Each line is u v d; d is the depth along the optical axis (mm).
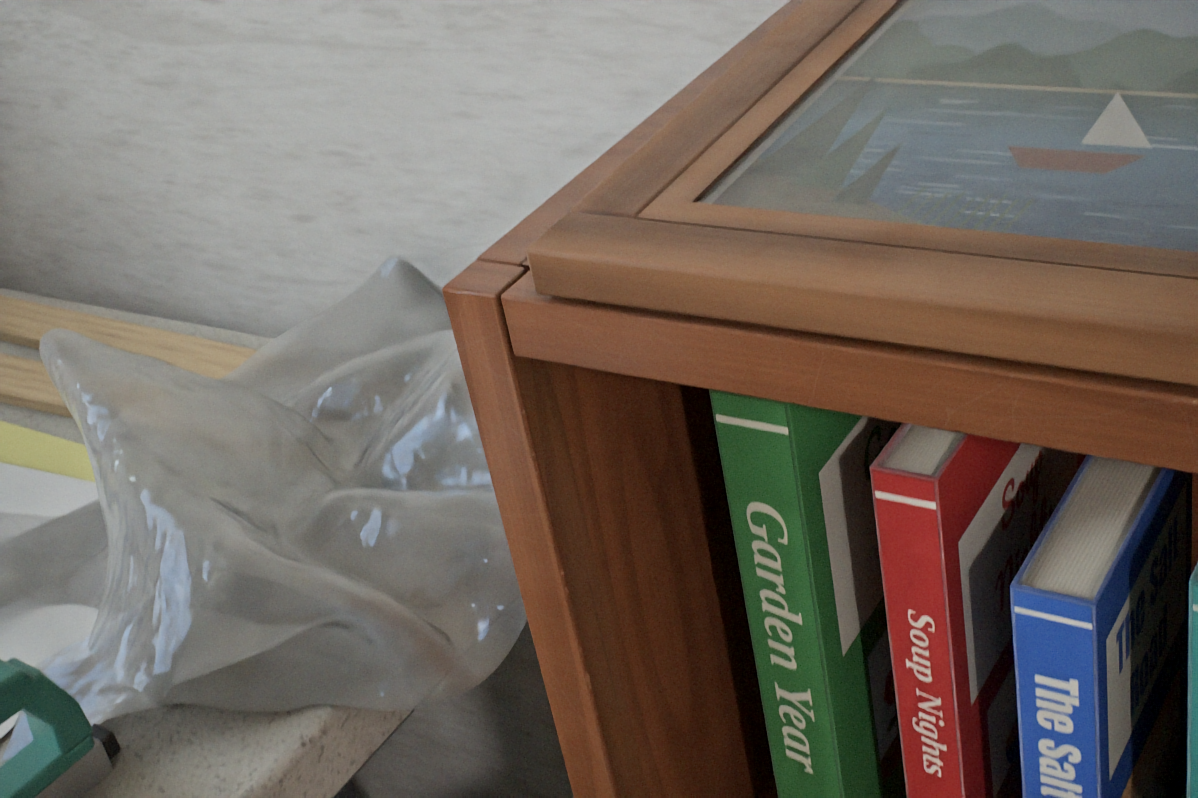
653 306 457
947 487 533
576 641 560
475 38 875
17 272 1240
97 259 1174
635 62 827
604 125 859
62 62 1074
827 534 575
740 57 617
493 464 532
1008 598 605
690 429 610
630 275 455
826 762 620
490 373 509
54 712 670
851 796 632
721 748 673
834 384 438
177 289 1142
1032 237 423
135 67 1037
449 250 973
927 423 428
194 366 985
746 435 551
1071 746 548
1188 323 377
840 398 439
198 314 1144
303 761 698
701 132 516
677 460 605
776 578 580
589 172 552
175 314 1159
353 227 1008
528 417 513
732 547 653
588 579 558
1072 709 538
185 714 727
